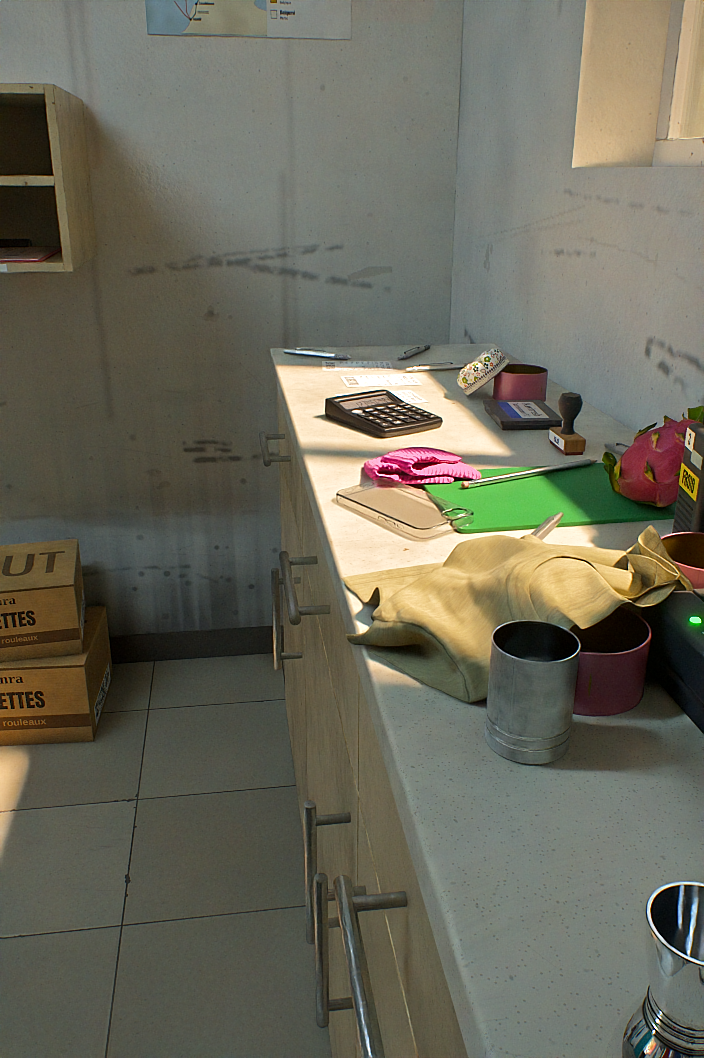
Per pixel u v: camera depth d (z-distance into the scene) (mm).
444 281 2081
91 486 2136
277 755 1952
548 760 503
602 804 473
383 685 581
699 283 1006
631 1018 311
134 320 2010
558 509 874
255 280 2017
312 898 864
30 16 1767
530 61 1501
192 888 1588
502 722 502
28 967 1428
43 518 2148
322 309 2063
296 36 1847
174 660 2328
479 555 662
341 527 839
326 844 1113
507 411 1195
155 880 1606
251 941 1480
